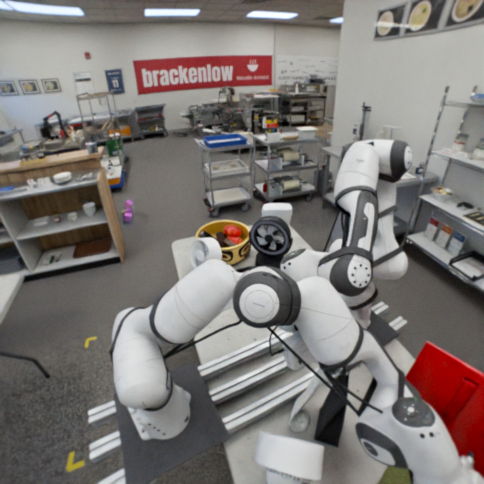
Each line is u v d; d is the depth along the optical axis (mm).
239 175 3260
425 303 2149
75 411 1482
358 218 633
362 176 694
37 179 2360
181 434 737
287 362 667
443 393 674
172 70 7147
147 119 7417
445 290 2261
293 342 656
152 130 7563
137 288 2413
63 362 1757
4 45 5720
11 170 2223
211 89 7771
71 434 1380
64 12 5047
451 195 2170
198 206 3758
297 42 7807
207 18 6428
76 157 2373
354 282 588
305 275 654
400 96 2656
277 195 3566
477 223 1910
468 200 2228
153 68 6961
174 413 710
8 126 6446
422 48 2305
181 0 4688
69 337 1939
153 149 6468
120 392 498
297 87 7831
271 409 826
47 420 1439
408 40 2411
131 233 3212
